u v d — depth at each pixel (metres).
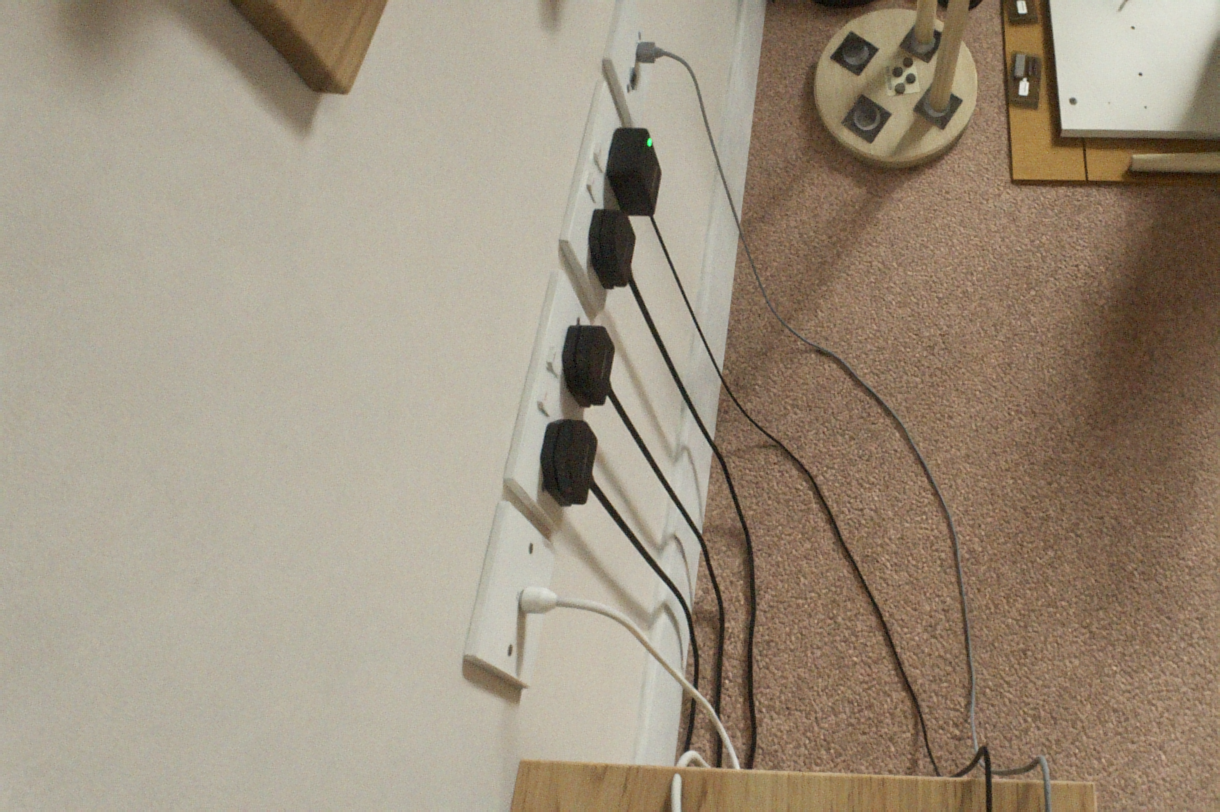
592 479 0.630
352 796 0.399
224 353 0.323
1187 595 0.994
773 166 1.291
